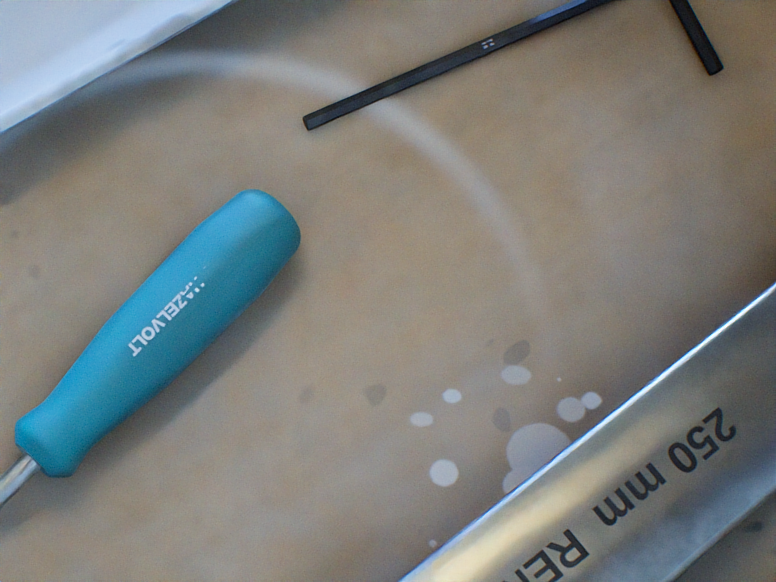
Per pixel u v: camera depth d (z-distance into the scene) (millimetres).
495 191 387
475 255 384
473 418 378
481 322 382
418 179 387
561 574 358
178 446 376
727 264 384
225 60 392
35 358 380
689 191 387
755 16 394
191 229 385
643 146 389
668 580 358
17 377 379
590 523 360
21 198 386
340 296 382
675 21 394
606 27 394
